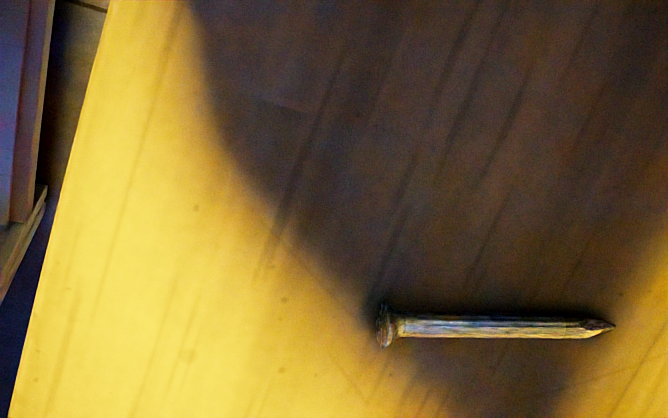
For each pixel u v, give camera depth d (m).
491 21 0.112
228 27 0.108
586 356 0.138
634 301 0.135
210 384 0.131
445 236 0.125
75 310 0.122
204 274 0.122
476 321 0.128
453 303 0.130
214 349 0.128
